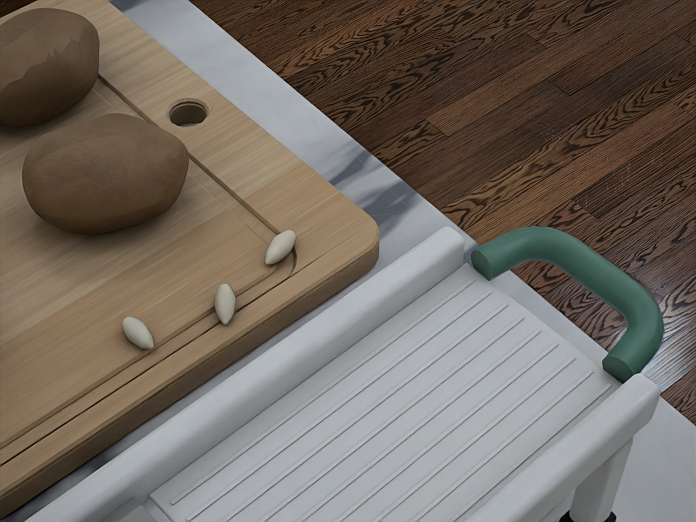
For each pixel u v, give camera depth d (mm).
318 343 529
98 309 637
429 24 2277
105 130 650
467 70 2193
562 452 493
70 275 652
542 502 485
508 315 560
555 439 517
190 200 688
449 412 526
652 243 1929
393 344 549
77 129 653
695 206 1981
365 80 2173
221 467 506
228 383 514
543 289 1866
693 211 1974
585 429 500
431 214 710
